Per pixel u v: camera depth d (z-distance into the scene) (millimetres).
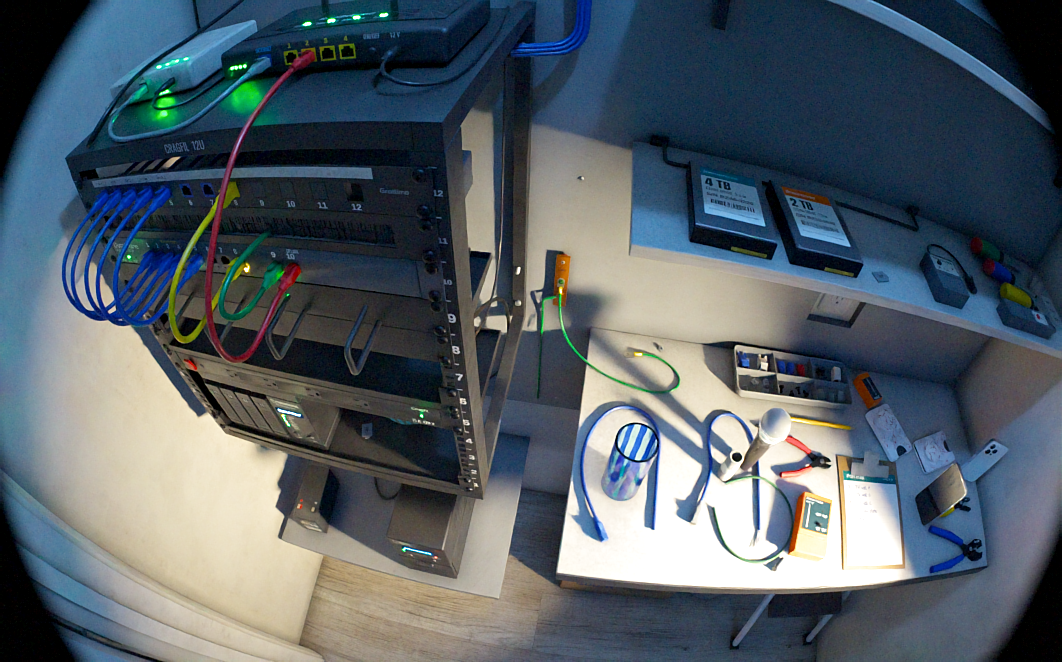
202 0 547
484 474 750
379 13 393
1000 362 769
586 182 771
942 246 612
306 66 368
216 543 906
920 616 839
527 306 1004
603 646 1361
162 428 735
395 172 347
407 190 358
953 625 694
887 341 892
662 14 544
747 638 1352
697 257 544
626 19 560
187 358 623
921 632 806
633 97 648
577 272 916
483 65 384
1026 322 490
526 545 1574
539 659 1332
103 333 566
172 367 759
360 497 1281
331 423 776
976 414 841
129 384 640
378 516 1251
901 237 610
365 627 1358
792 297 864
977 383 854
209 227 419
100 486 557
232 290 482
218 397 709
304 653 1149
